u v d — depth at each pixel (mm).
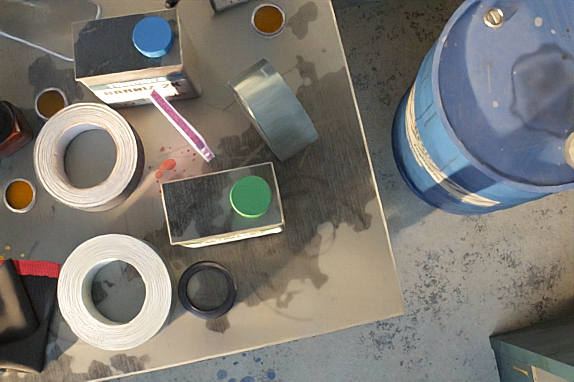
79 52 839
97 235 994
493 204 1594
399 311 985
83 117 957
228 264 991
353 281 988
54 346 982
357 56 1930
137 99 963
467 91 1330
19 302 968
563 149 1319
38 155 953
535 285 1880
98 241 945
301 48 1014
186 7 1020
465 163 1348
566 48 1336
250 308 986
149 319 937
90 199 948
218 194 826
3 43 1017
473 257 1887
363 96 1921
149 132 1005
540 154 1320
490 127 1324
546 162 1319
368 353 1868
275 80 901
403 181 1903
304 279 989
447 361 1865
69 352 981
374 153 1909
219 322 984
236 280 989
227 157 1002
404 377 1862
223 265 985
